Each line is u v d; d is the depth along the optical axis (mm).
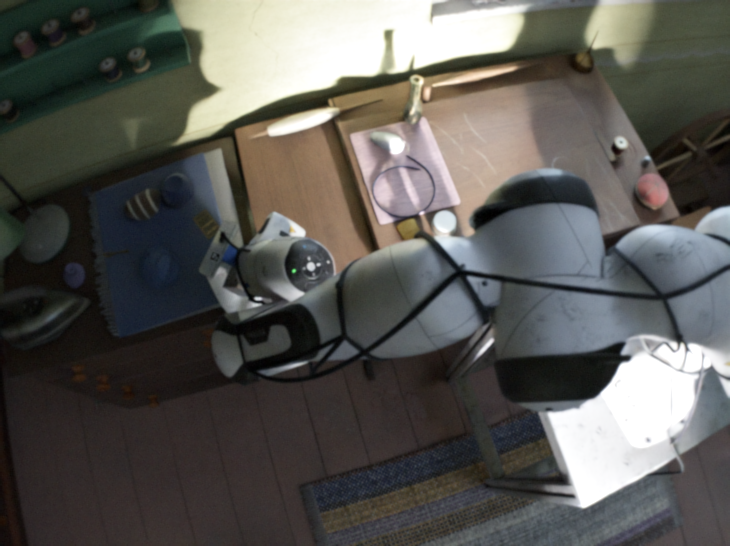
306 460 1565
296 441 1585
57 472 1532
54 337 956
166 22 795
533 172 458
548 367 409
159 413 1611
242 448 1576
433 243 449
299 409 1619
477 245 461
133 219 1050
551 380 408
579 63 1108
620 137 1025
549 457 1424
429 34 1032
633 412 825
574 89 1110
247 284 779
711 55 1325
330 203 1031
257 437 1588
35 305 905
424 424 1602
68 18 705
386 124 1049
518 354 428
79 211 1079
